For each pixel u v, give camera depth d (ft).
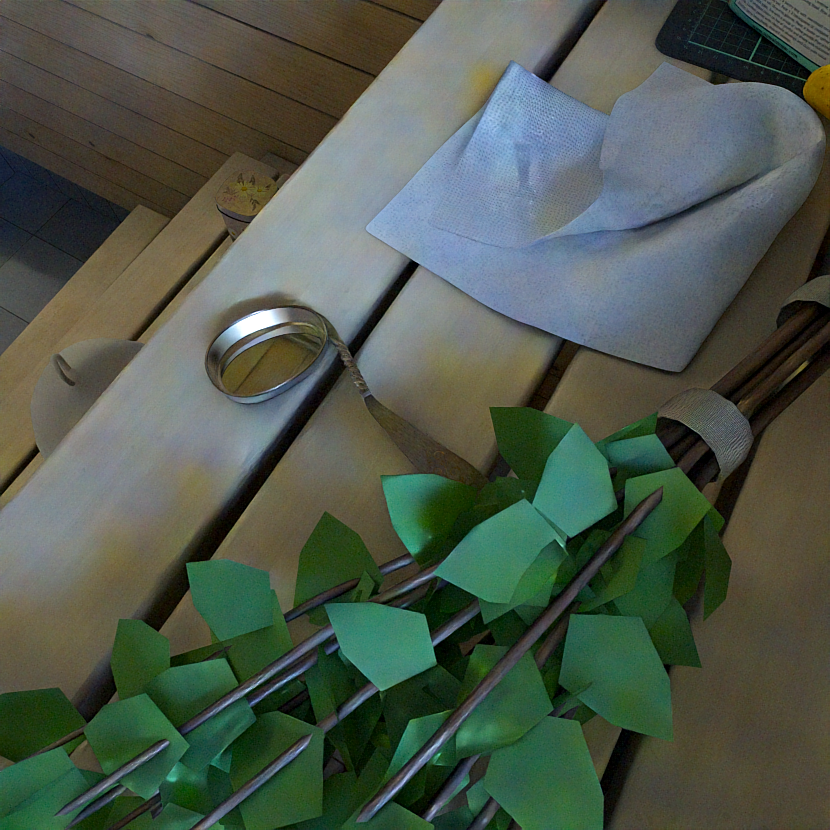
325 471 1.002
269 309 1.071
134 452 1.018
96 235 5.407
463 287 1.130
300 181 1.243
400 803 0.622
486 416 1.038
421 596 0.754
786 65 1.350
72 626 0.912
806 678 0.876
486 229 1.178
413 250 1.169
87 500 0.987
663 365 1.057
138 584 0.935
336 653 0.742
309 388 1.073
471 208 1.198
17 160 5.514
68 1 3.259
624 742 3.836
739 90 1.153
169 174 4.199
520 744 0.661
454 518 0.794
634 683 0.671
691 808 0.816
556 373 3.714
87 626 0.911
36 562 0.949
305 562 0.814
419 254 1.164
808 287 0.913
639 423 0.799
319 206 1.217
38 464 2.586
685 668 0.884
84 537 0.963
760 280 1.141
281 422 1.044
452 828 0.707
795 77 1.335
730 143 1.155
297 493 0.988
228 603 0.747
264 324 1.093
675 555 0.747
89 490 0.993
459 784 0.664
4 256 5.326
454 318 1.114
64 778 0.653
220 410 1.046
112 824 0.762
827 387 1.055
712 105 1.166
